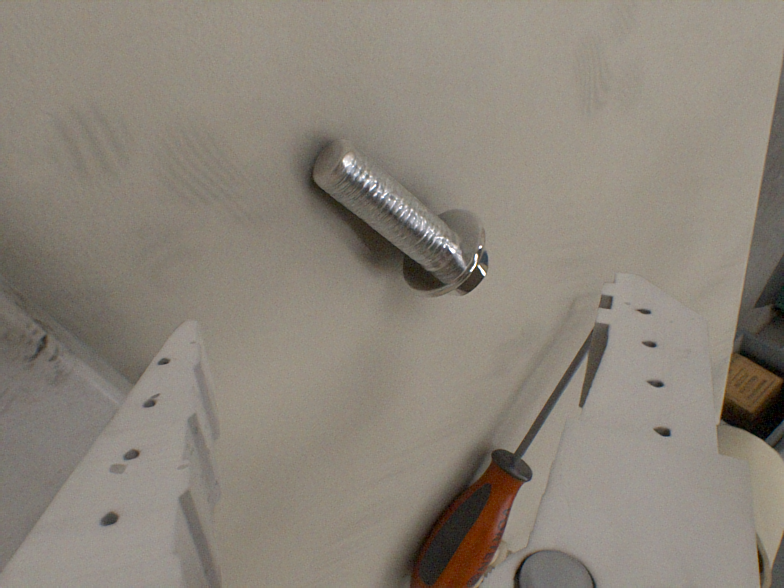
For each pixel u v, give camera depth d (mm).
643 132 209
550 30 160
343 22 125
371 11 127
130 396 87
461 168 166
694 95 217
